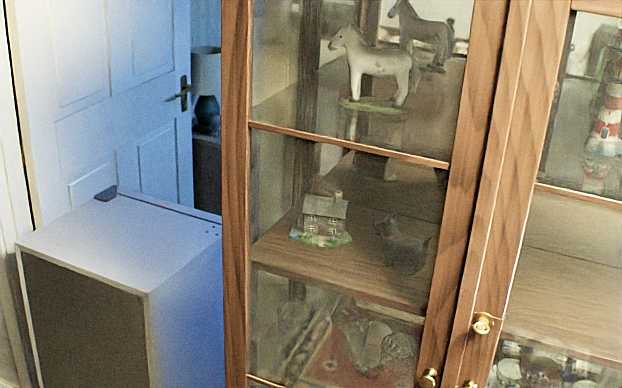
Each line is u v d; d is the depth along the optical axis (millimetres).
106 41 2177
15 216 1992
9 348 2232
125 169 2430
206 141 2838
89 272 1695
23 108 1901
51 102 1986
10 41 1816
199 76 2751
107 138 2288
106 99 2240
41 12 1855
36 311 1867
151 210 2025
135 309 1670
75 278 1729
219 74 2773
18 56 1826
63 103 2044
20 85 1868
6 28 1943
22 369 2225
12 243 2020
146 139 2533
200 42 3009
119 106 2310
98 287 1702
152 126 2530
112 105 2272
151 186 2625
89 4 2043
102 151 2279
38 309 1859
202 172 2930
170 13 2481
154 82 2474
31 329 1914
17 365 2228
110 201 2059
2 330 2203
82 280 1720
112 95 2260
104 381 1851
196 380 1976
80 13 2015
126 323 1707
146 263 1749
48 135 2008
